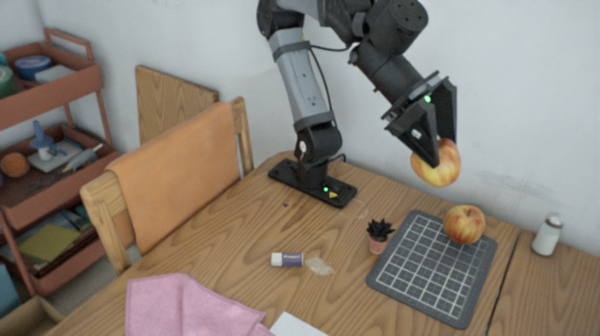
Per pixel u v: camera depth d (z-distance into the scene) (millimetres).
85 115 1664
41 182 1535
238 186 987
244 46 1131
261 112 1206
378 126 1038
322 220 913
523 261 850
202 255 820
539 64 806
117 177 748
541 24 775
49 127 1686
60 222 1756
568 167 863
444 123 723
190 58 1248
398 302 758
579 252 877
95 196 720
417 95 676
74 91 1360
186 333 673
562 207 905
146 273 780
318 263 819
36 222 1748
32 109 1267
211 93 1236
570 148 845
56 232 1703
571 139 837
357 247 857
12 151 1572
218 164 956
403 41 629
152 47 1307
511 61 827
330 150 911
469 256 850
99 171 1542
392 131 673
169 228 872
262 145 1262
